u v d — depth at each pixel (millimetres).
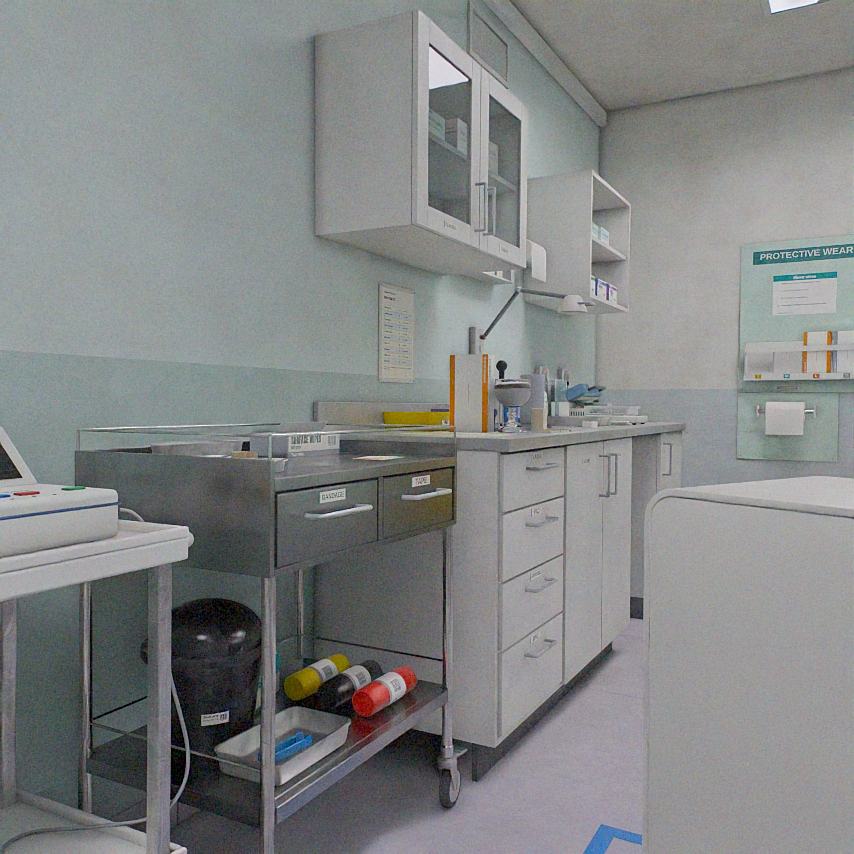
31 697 1556
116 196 1703
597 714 2565
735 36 3764
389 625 2218
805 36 3770
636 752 2291
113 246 1698
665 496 1063
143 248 1768
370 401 2593
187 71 1874
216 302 1968
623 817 1934
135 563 1121
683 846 1049
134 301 1748
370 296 2580
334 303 2405
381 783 2091
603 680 2879
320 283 2341
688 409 4524
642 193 4621
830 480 1197
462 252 2549
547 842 1821
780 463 4305
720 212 4422
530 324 3827
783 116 4265
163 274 1819
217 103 1960
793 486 1102
